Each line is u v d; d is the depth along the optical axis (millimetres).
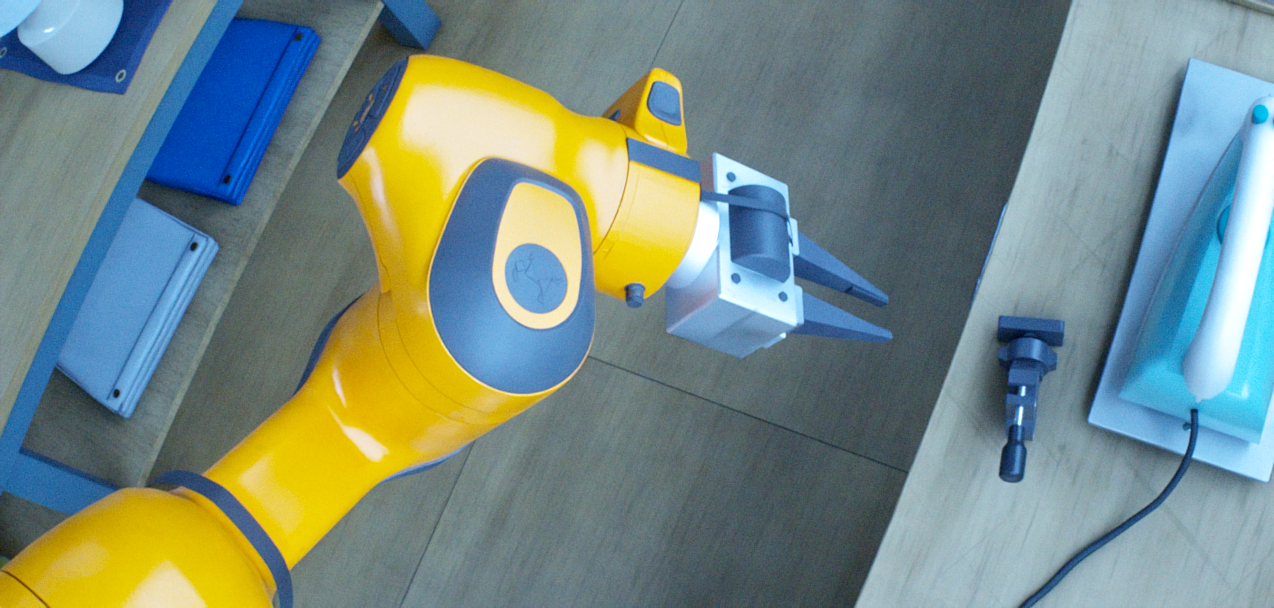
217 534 436
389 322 547
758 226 655
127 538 394
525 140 574
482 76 579
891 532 852
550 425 1954
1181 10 919
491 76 584
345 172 562
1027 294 882
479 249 525
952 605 819
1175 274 769
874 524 1733
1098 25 939
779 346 1879
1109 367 822
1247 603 747
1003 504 833
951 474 853
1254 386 714
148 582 386
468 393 536
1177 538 781
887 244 1881
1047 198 902
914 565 838
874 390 1805
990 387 866
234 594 414
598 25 2213
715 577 1780
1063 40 944
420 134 548
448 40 2319
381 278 554
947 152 1903
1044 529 817
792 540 1763
